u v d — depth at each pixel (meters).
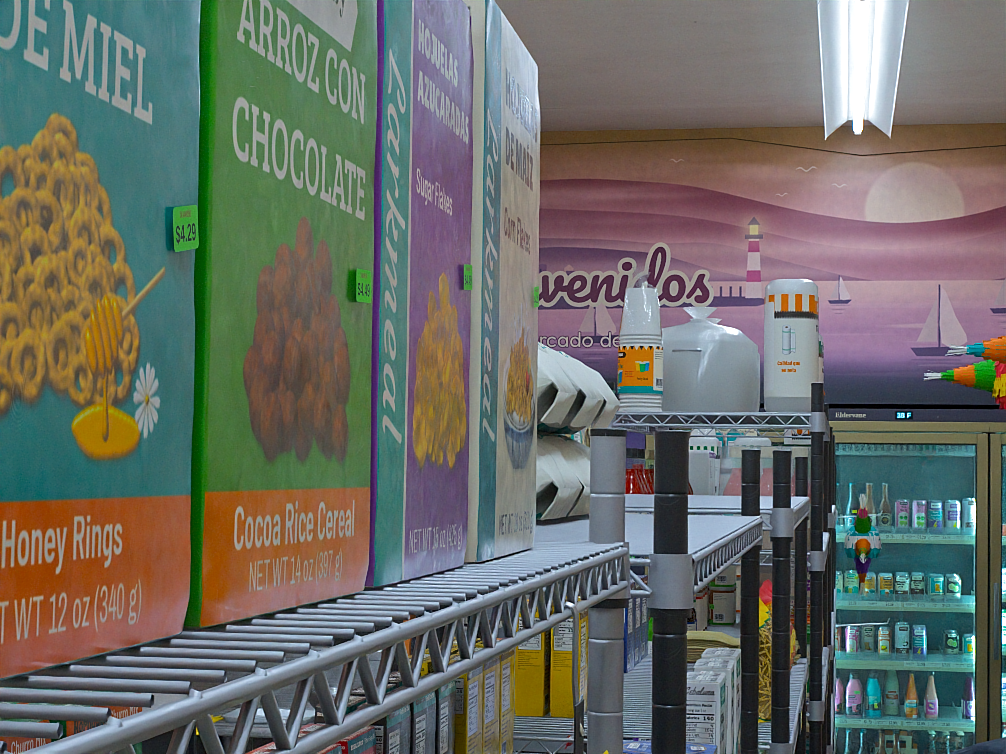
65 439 0.470
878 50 6.790
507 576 0.891
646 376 3.944
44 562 0.458
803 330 3.882
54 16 0.461
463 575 0.895
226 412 0.598
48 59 0.458
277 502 0.648
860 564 7.013
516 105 1.114
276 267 0.645
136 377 0.518
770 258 8.676
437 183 0.897
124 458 0.510
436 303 0.893
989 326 8.484
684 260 8.747
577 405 2.244
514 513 1.116
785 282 3.897
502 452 1.069
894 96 7.319
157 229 0.534
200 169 0.586
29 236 0.448
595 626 1.314
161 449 0.538
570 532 1.805
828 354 8.607
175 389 0.550
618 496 1.318
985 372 5.443
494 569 0.968
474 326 1.002
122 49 0.506
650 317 3.961
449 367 0.926
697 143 8.763
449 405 0.927
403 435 0.830
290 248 0.660
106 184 0.497
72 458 0.475
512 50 1.100
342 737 0.568
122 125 0.507
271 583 0.643
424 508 0.872
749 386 4.206
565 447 2.249
